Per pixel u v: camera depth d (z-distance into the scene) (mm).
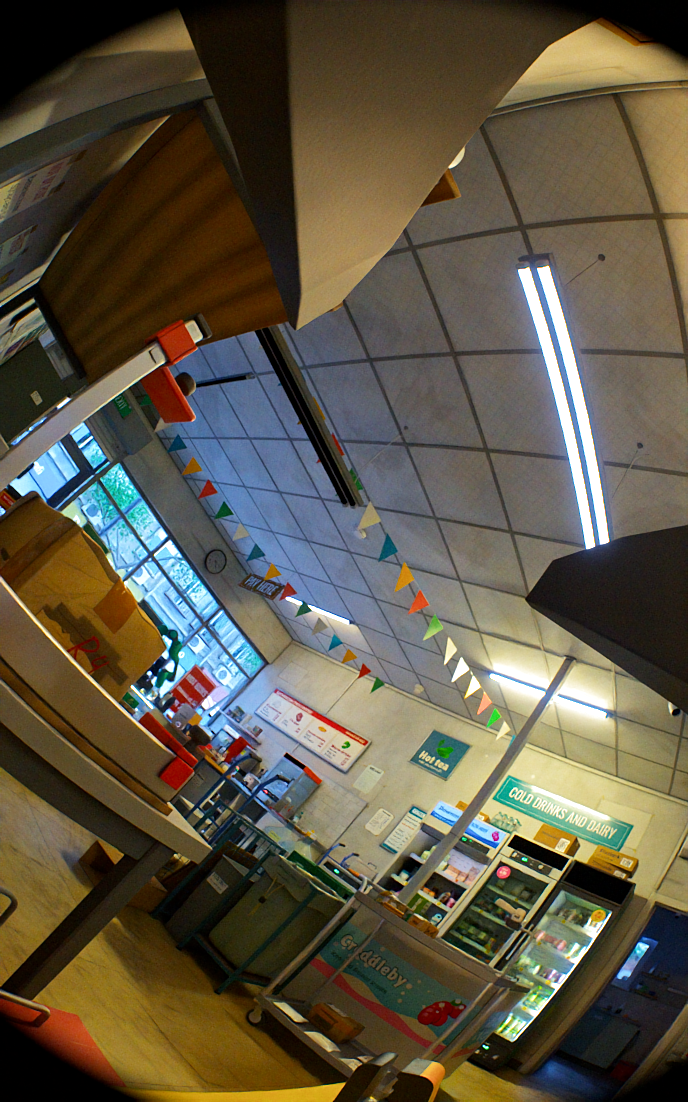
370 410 3389
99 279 786
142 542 6245
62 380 3207
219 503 6223
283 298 69
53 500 5307
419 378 2925
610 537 2022
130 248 663
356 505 3049
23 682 392
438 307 2480
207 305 660
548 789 4964
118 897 467
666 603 64
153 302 735
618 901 3238
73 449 5364
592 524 2042
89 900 458
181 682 7005
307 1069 1387
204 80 346
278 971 2021
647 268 1661
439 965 2017
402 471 3635
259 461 4838
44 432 373
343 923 2246
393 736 6226
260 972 1930
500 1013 1897
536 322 1534
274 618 7874
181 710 5072
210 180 477
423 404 3056
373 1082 202
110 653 532
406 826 5232
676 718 3486
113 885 470
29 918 1153
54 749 399
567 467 2698
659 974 4622
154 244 624
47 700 411
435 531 3882
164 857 510
